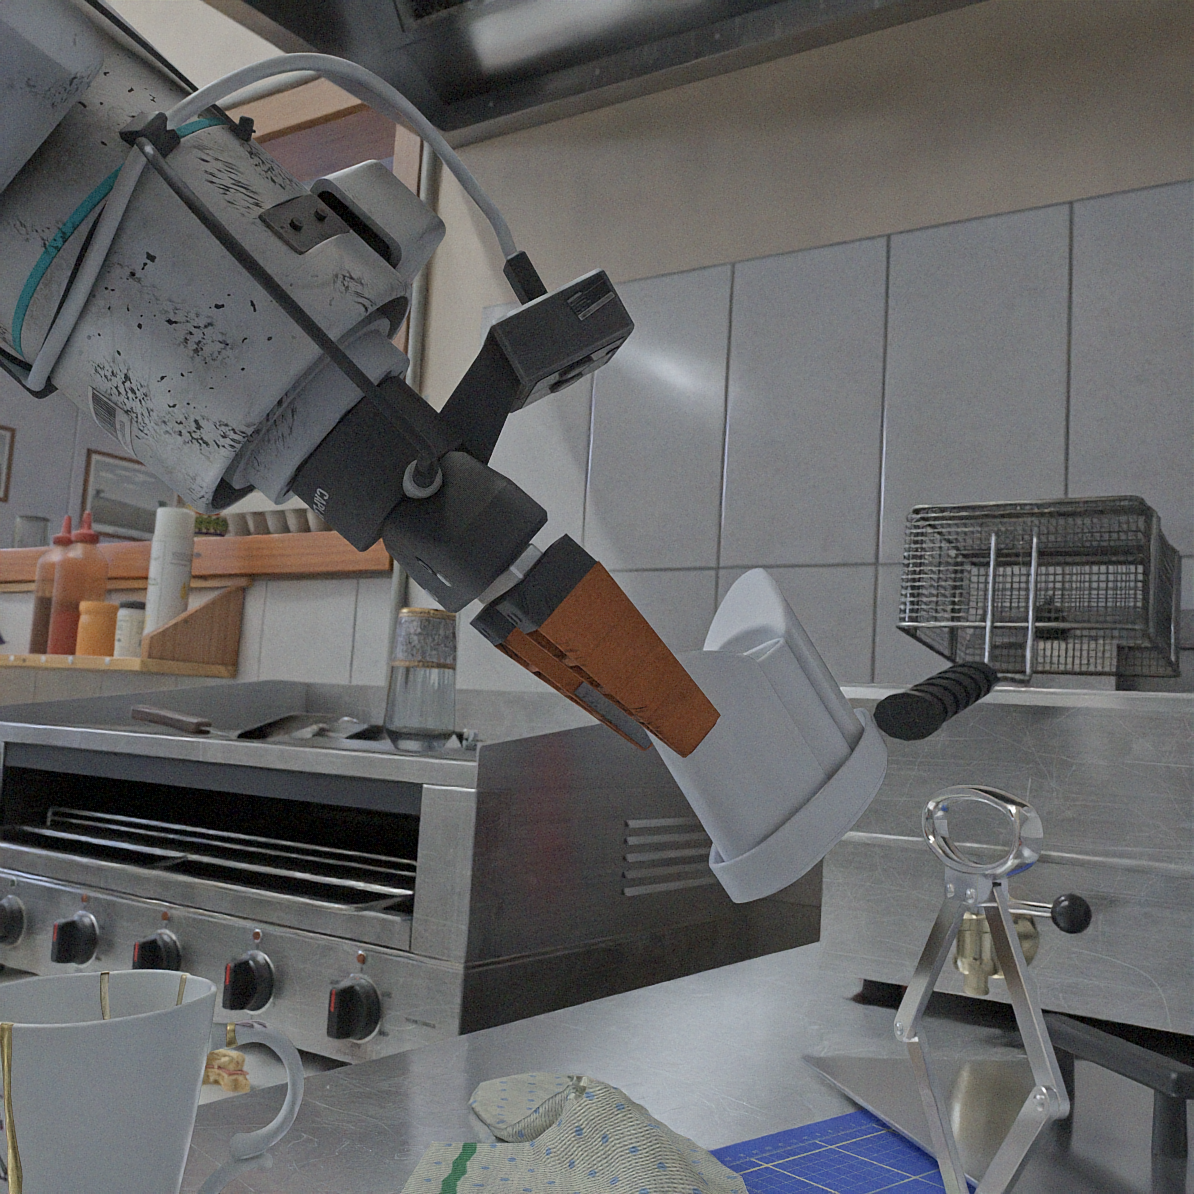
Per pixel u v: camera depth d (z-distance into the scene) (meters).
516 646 0.424
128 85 0.349
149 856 1.601
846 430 1.529
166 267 0.340
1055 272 1.407
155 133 0.341
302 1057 1.190
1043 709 0.911
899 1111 0.662
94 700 1.641
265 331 0.344
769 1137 0.640
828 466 1.536
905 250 1.514
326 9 1.780
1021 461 1.403
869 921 0.983
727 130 1.689
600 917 1.219
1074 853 0.887
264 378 0.344
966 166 1.490
